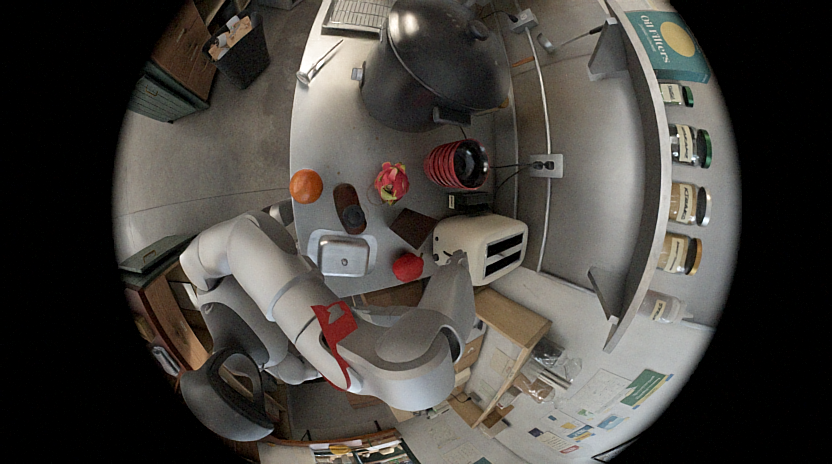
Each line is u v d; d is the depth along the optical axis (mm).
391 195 358
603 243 341
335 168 403
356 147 421
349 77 377
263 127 854
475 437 591
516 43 467
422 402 62
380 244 486
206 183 640
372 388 73
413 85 239
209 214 674
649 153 166
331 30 312
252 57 518
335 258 385
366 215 457
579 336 361
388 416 856
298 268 108
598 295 258
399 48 193
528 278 583
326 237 389
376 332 107
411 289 1000
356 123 411
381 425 739
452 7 202
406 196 507
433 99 259
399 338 89
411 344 84
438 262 540
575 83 342
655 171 132
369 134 432
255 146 846
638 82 129
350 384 71
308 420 557
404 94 270
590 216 379
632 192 260
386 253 497
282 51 767
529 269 580
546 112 444
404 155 488
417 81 228
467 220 523
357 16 316
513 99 555
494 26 504
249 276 89
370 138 435
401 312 154
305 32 808
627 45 95
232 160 757
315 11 769
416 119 352
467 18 215
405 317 117
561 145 438
